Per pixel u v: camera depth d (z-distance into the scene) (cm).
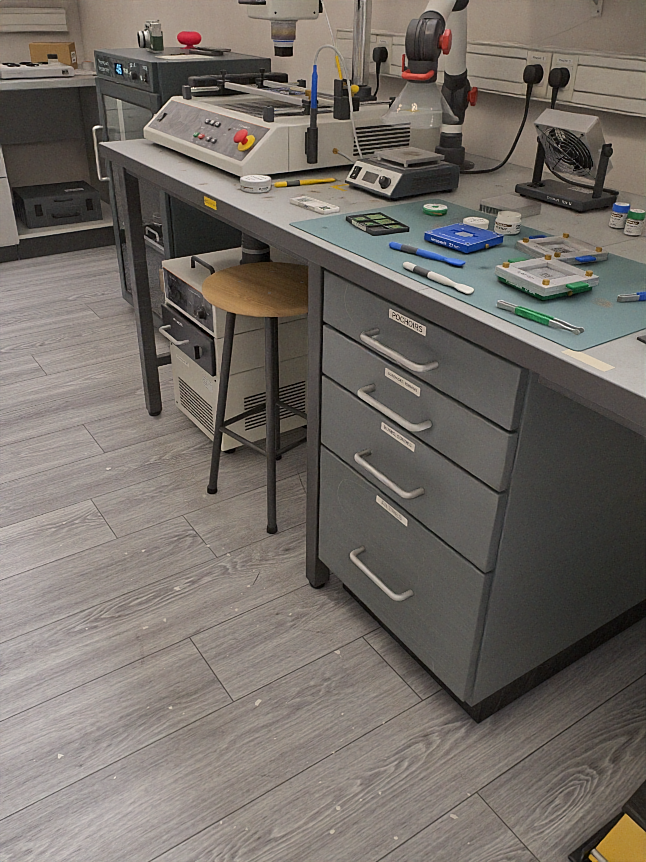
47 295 317.2
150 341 218.2
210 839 117.3
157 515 188.1
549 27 159.0
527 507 110.3
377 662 148.5
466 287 100.5
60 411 232.4
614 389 78.9
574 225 131.3
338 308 125.6
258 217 132.1
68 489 197.0
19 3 366.1
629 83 142.4
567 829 119.7
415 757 130.4
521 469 104.8
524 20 163.6
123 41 345.1
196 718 136.5
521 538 113.4
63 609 159.5
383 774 127.5
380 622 156.5
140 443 217.2
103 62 251.6
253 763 128.8
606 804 123.5
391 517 129.9
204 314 191.6
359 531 140.6
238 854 115.3
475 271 108.5
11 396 240.2
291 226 127.6
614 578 139.7
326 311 129.0
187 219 247.1
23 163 398.6
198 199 150.3
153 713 137.2
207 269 201.5
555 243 118.6
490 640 122.4
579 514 120.5
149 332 216.7
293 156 157.6
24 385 246.8
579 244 116.8
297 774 127.2
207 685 142.9
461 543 115.1
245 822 119.7
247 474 204.5
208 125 169.6
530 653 133.4
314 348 136.2
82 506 190.7
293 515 189.1
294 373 210.4
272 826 119.3
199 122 172.9
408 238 122.1
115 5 341.4
